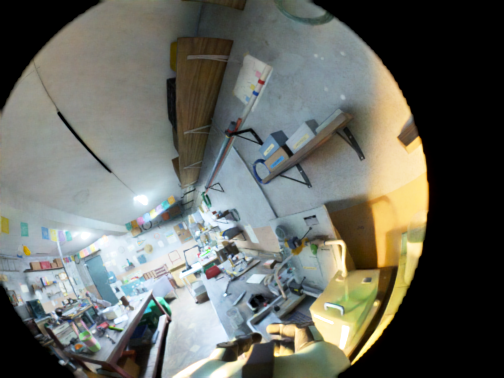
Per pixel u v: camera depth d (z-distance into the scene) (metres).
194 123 0.973
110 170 1.545
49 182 0.881
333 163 0.368
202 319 1.629
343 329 0.082
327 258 0.339
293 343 0.071
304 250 0.454
